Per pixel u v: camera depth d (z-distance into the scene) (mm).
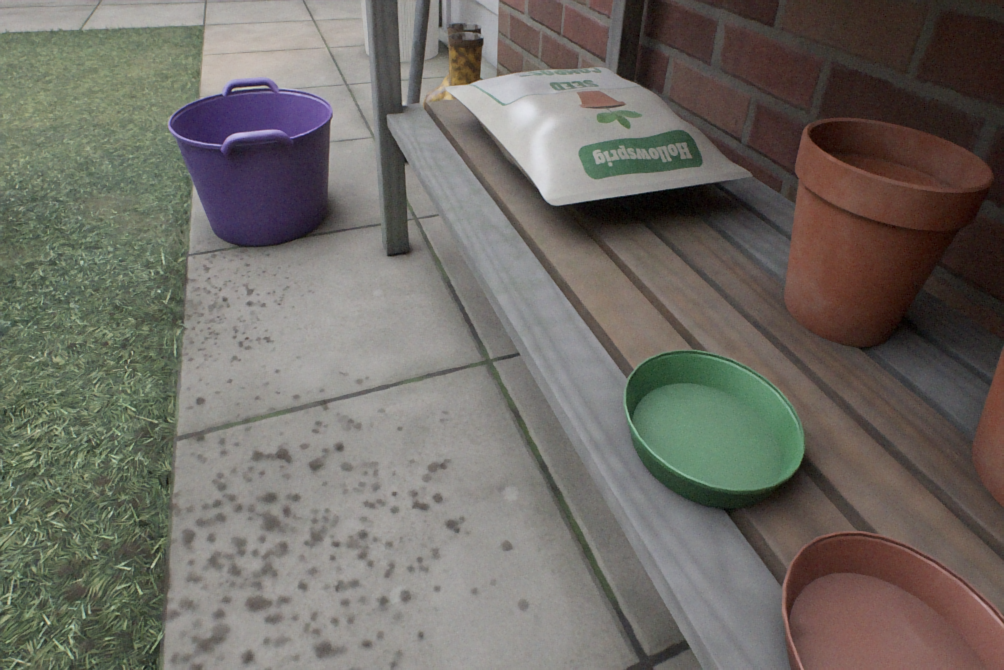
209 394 831
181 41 2214
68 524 666
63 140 1464
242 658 564
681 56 1055
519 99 808
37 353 876
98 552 642
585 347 556
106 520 672
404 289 1051
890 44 705
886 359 569
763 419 492
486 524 698
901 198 483
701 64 1011
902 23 688
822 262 555
